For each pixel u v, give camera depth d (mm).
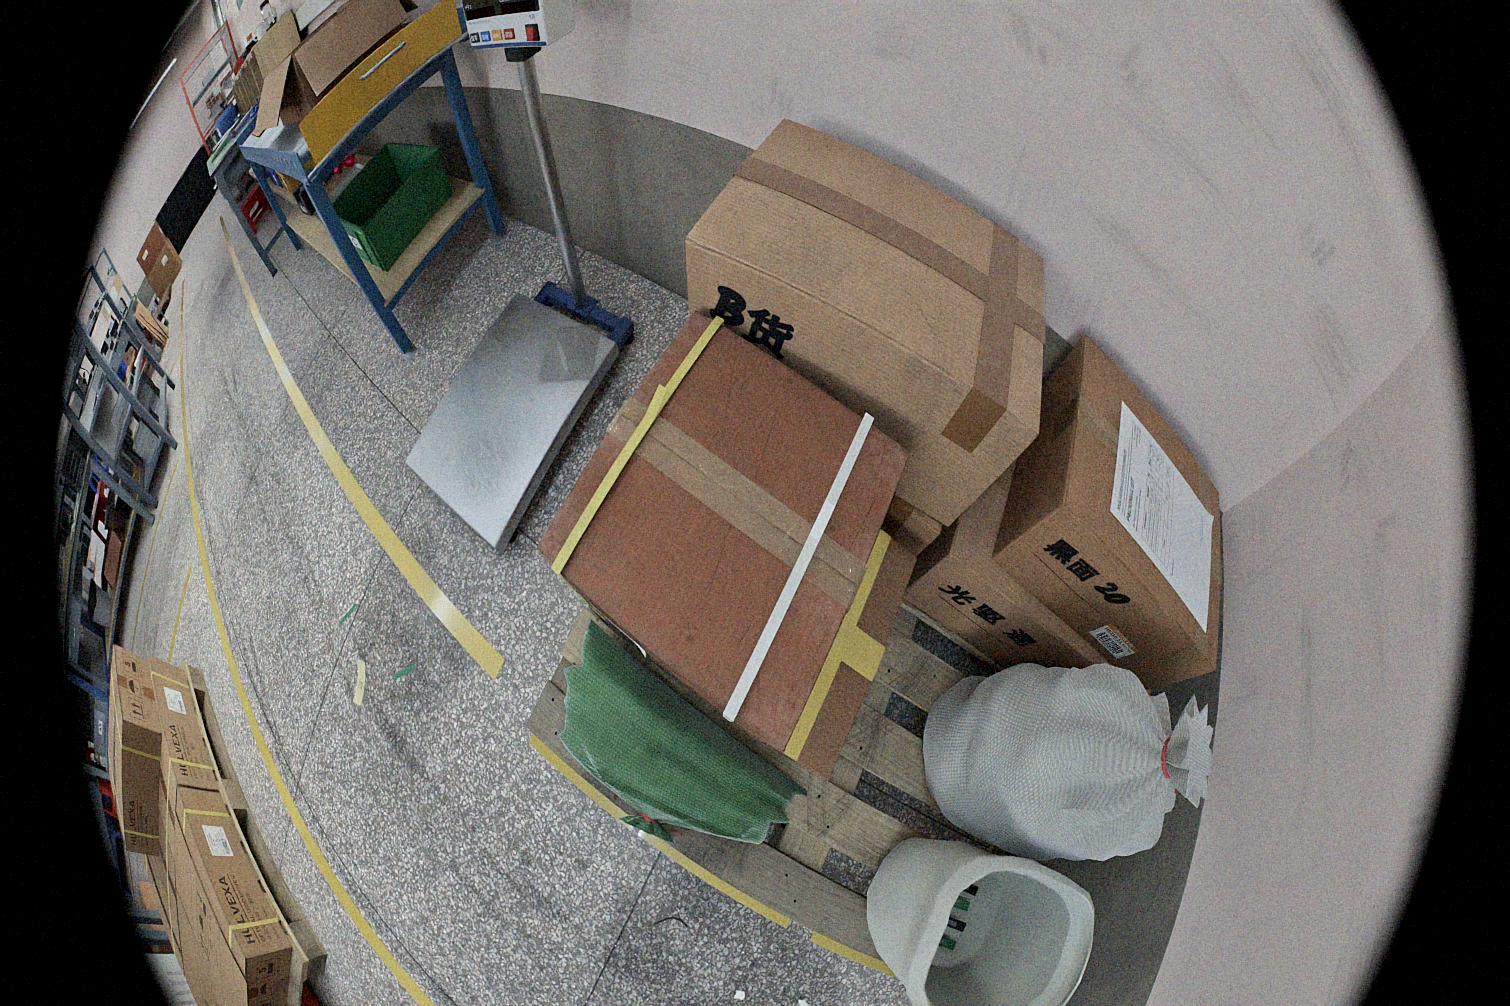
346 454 987
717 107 731
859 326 483
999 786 540
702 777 648
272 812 607
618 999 695
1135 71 305
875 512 505
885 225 533
